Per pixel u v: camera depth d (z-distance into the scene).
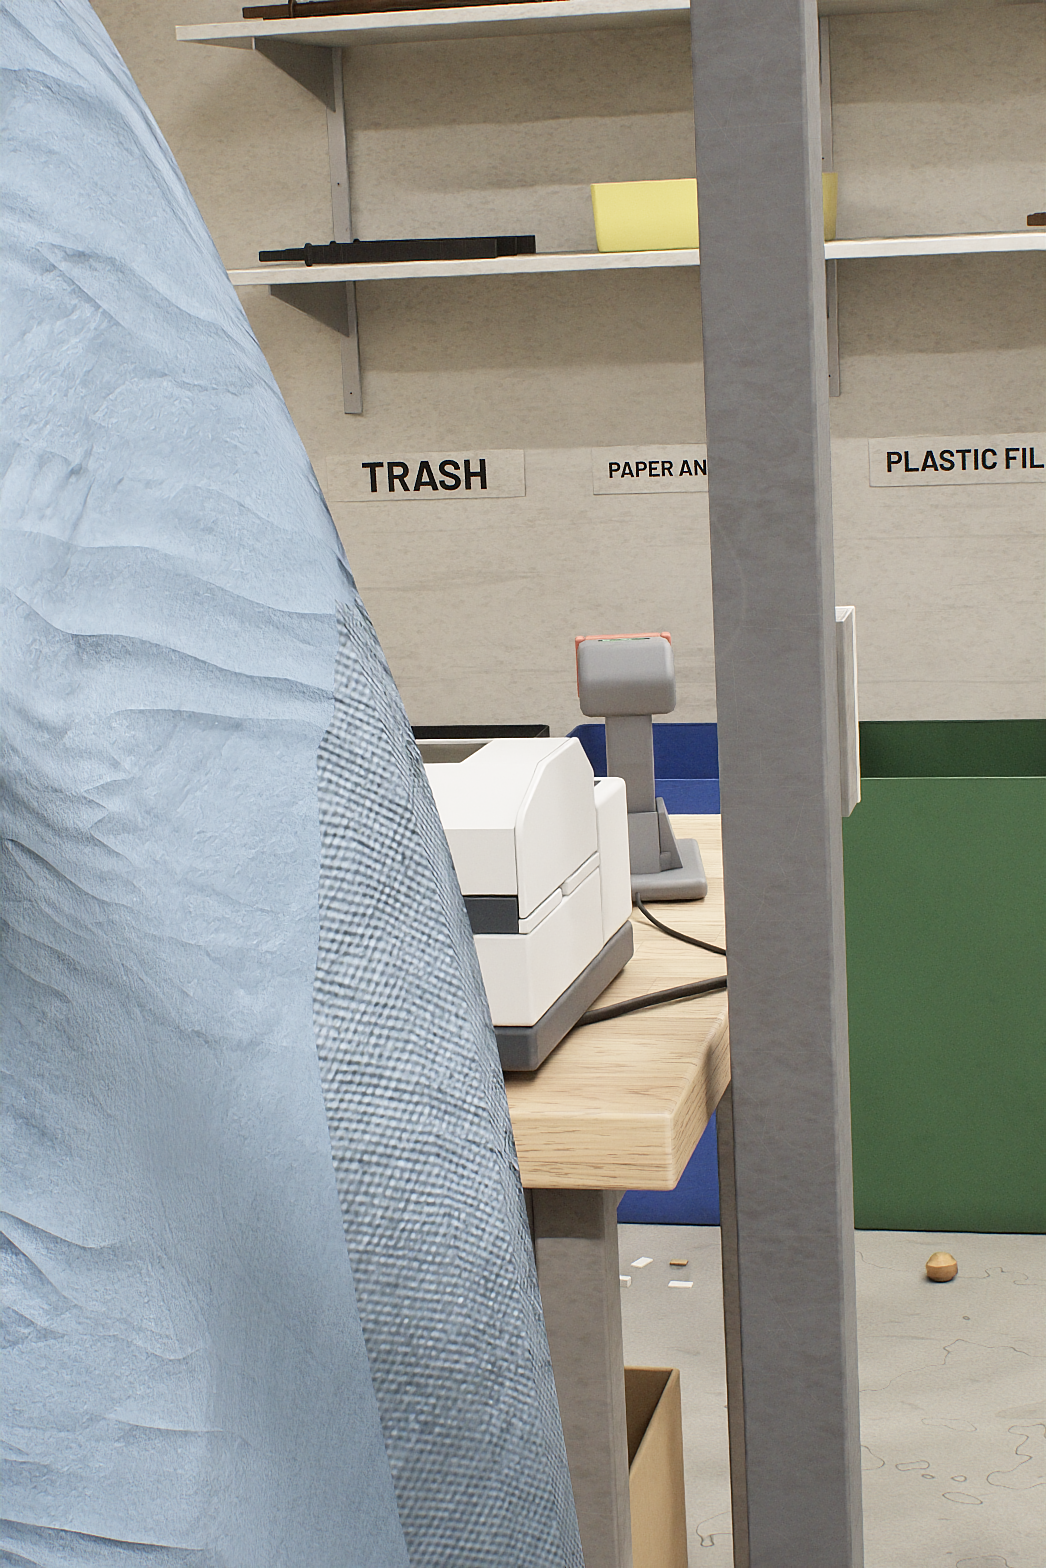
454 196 4.286
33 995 0.341
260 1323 0.392
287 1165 0.394
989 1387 3.455
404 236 4.313
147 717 0.370
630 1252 3.955
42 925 0.343
